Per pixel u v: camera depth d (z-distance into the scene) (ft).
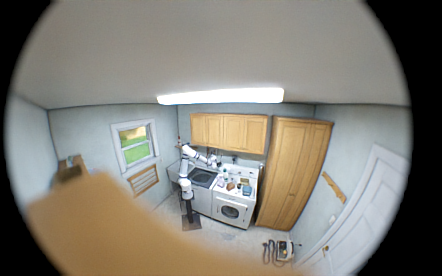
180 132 9.221
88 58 0.488
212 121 6.505
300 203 4.286
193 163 8.986
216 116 6.317
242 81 1.598
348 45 0.281
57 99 1.191
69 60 0.400
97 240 0.335
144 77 1.221
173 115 8.537
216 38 0.542
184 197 5.343
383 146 0.897
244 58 0.799
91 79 0.887
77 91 1.164
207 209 6.265
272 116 5.813
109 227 0.448
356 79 0.610
